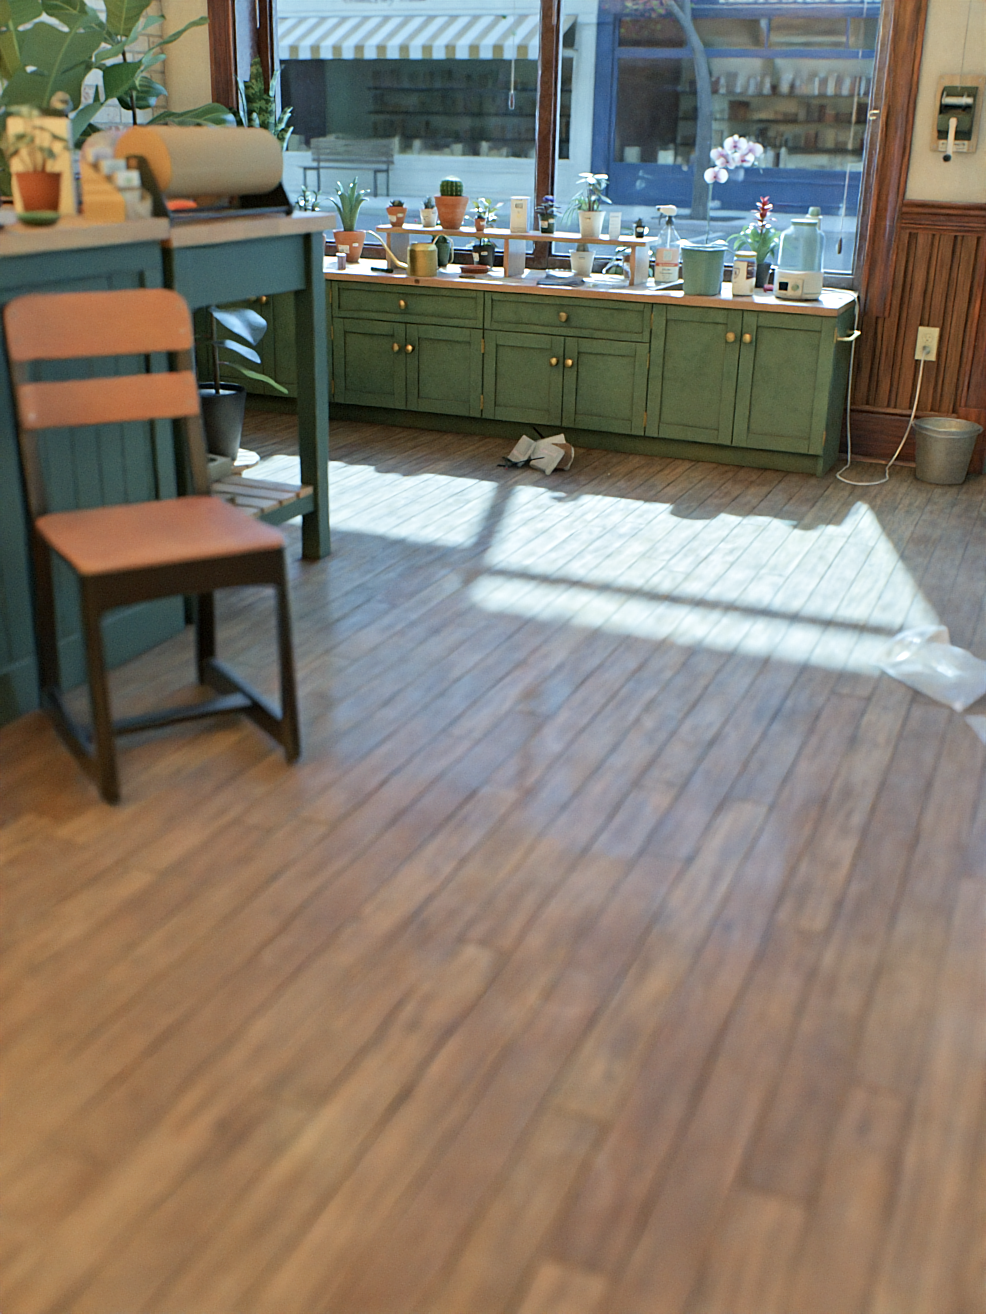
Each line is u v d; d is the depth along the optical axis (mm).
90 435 2707
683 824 2296
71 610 2743
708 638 3143
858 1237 1438
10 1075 1651
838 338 4481
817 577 3596
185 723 2634
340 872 2124
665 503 4276
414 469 4624
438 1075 1673
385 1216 1453
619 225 4881
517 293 4842
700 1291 1366
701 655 3039
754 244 4824
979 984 1877
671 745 2590
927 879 2142
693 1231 1441
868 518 4166
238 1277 1369
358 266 5311
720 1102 1637
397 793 2378
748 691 2850
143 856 2154
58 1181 1487
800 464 4698
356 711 2706
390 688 2821
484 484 4452
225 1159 1527
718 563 3693
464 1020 1778
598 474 4617
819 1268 1397
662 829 2278
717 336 4613
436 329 5015
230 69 5390
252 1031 1745
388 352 5135
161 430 2905
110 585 2186
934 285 4618
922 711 2771
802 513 4203
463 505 4198
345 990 1833
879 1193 1499
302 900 2043
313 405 3486
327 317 5181
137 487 2876
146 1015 1770
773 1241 1430
